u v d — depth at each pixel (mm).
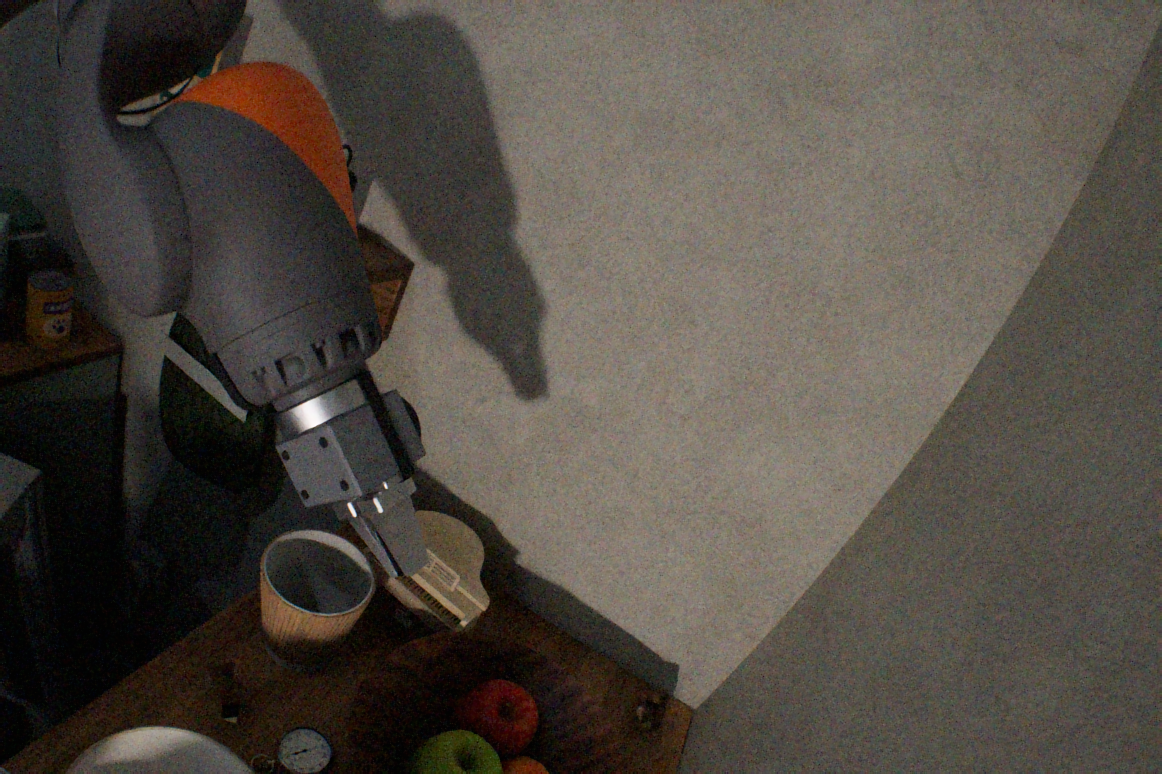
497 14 556
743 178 519
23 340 766
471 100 590
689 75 511
